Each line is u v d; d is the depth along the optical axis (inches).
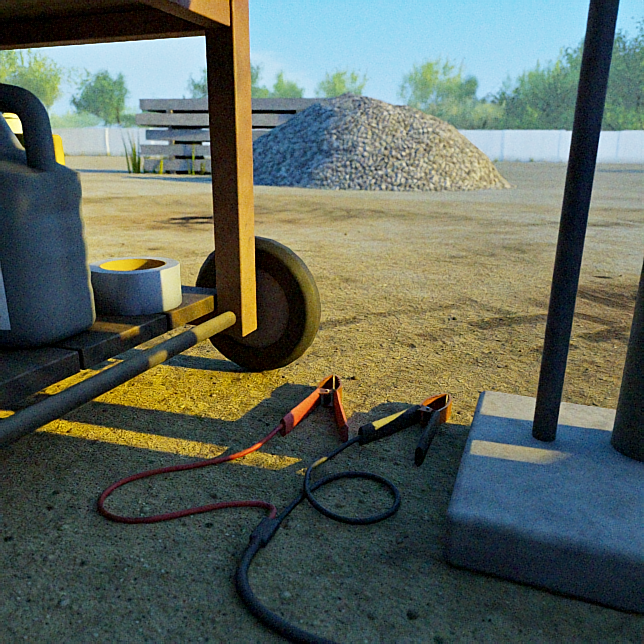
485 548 16.57
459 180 213.42
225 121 26.49
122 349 23.07
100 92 1745.27
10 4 26.09
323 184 211.35
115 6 26.23
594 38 17.14
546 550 15.88
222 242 28.32
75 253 21.58
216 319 27.88
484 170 227.31
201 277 31.93
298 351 31.17
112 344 22.47
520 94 1793.42
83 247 22.02
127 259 28.04
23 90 19.58
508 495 17.64
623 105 1758.65
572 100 1758.84
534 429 21.26
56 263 20.74
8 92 19.44
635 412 19.51
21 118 19.52
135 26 27.11
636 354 19.26
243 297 28.88
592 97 17.54
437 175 210.71
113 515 19.26
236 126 26.39
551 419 20.77
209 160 334.72
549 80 1801.28
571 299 19.45
